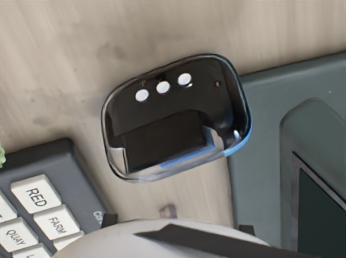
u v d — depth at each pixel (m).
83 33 0.312
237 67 0.349
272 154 0.393
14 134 0.356
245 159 0.392
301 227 0.328
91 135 0.369
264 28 0.331
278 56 0.349
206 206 0.447
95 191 0.385
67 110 0.350
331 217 0.292
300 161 0.288
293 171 0.300
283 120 0.288
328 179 0.277
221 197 0.442
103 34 0.315
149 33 0.319
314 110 0.286
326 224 0.301
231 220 0.467
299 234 0.335
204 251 0.147
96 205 0.392
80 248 0.166
